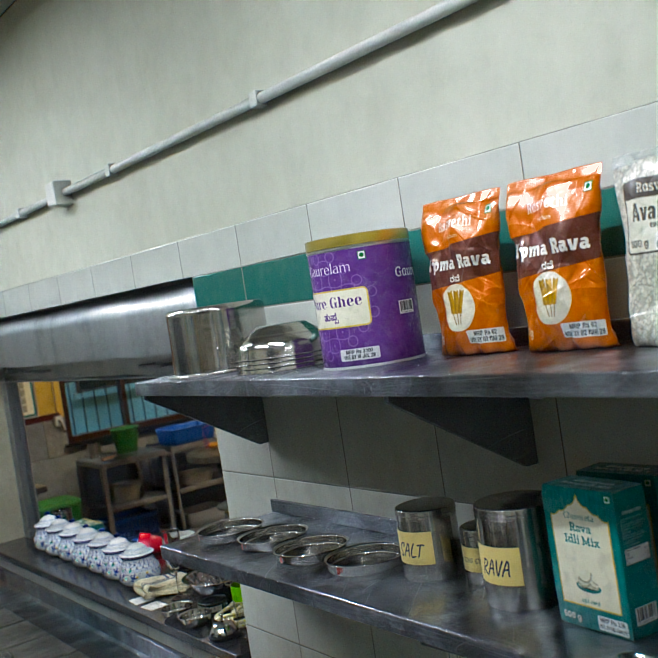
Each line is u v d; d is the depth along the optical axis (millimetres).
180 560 2033
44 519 4012
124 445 7863
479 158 1591
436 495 1803
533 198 1373
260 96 2037
